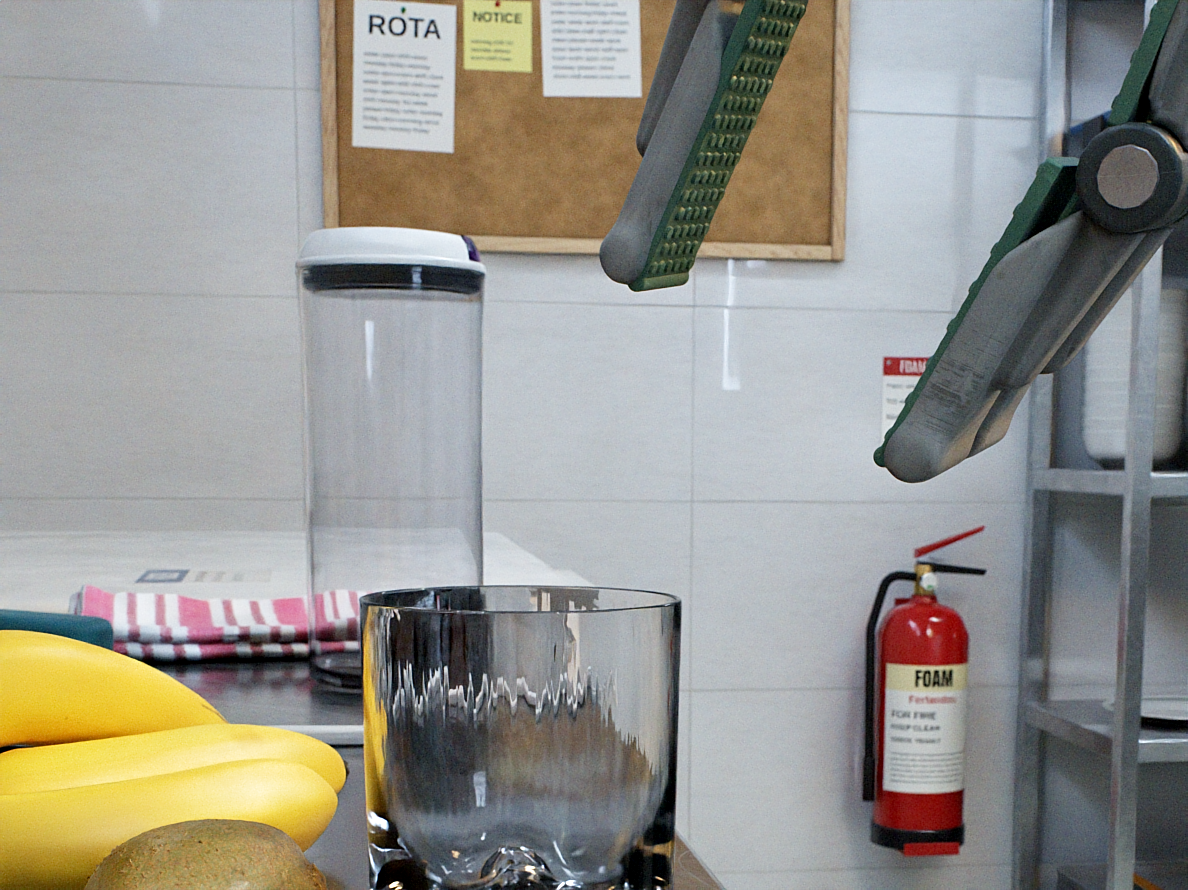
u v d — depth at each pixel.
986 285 0.367
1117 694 2.735
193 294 2.832
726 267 2.962
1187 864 3.177
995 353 0.371
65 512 2.848
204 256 2.826
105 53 2.759
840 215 2.958
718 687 3.064
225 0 2.776
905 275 3.013
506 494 2.957
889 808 2.999
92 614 1.177
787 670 3.080
